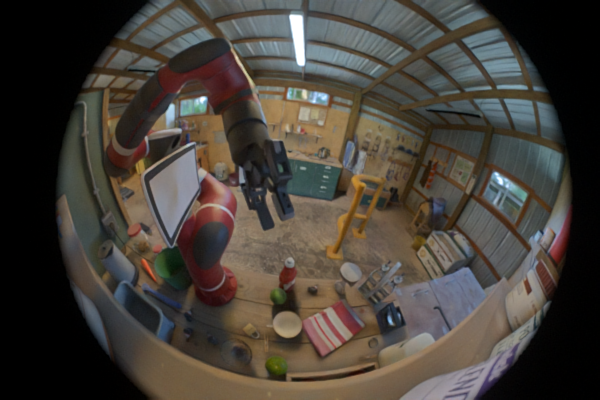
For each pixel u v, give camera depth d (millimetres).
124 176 1888
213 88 170
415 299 652
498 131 932
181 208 251
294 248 1892
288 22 818
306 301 523
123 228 339
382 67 1476
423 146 3063
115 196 278
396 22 511
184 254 293
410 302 636
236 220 2093
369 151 3243
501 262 825
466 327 61
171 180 204
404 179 3515
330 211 2880
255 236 1916
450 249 1596
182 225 262
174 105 2064
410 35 607
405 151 3107
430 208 2208
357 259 1905
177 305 305
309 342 365
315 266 1696
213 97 186
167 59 742
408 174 3569
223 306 404
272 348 319
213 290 388
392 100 2515
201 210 335
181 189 251
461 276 791
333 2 464
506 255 764
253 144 197
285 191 188
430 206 2219
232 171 3211
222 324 339
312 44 1238
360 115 2857
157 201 155
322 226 2424
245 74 195
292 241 1996
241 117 193
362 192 1424
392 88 1974
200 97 2268
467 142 1784
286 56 1641
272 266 1569
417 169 3364
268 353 297
